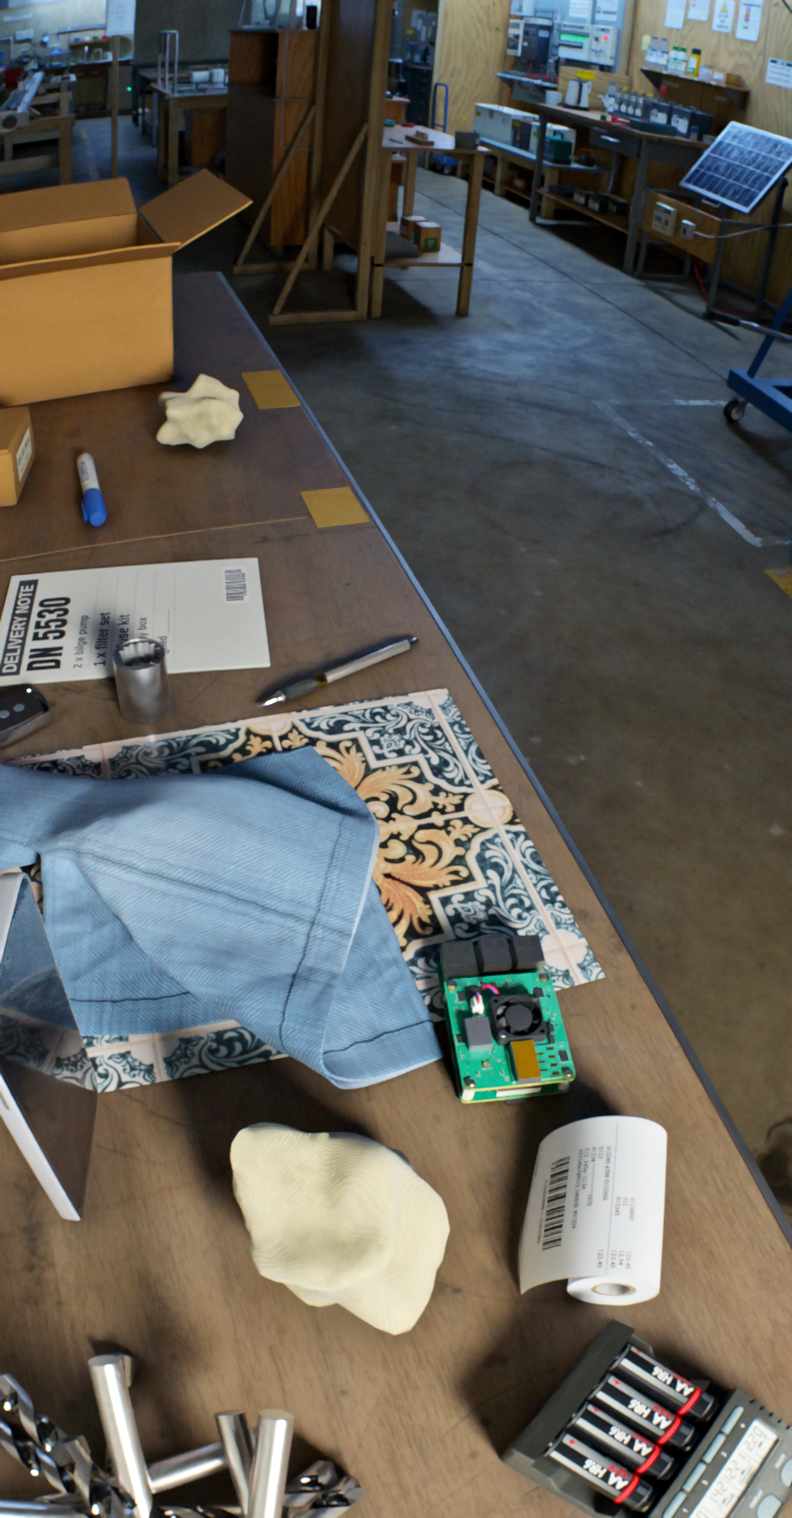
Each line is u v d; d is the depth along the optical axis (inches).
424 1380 14.31
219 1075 18.59
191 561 32.12
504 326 162.99
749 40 172.68
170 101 228.85
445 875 22.86
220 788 22.04
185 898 20.41
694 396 145.78
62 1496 10.79
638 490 117.51
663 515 113.15
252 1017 18.72
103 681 27.22
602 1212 15.39
